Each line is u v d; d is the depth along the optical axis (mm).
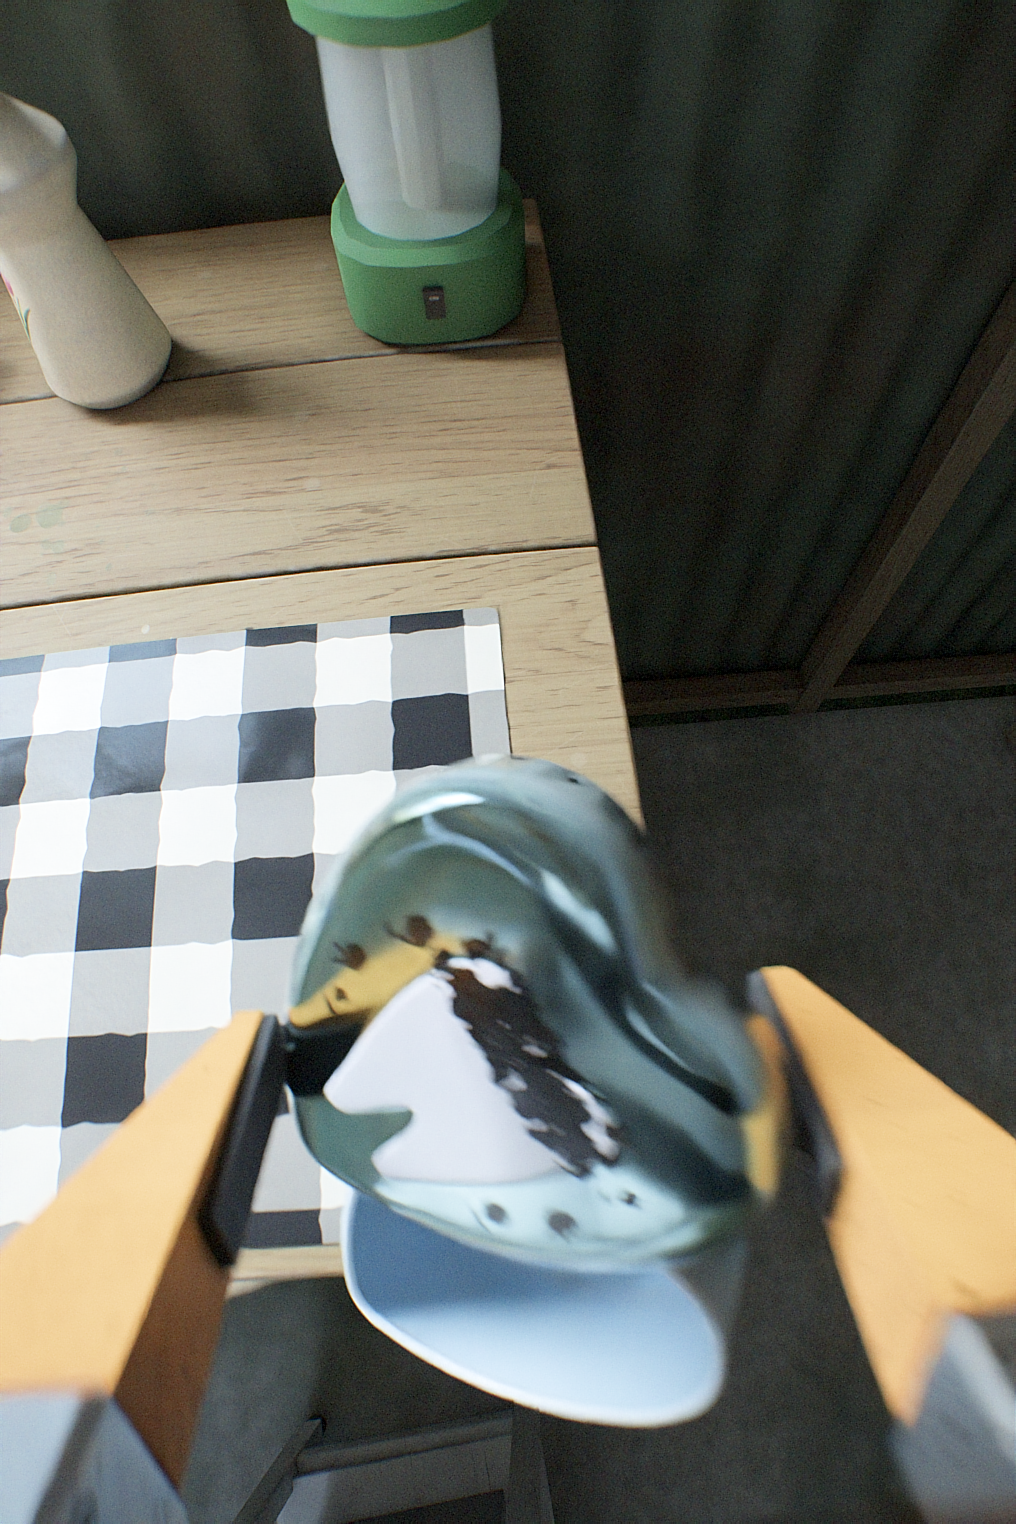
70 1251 70
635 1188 84
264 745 338
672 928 87
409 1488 791
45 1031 292
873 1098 83
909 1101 81
